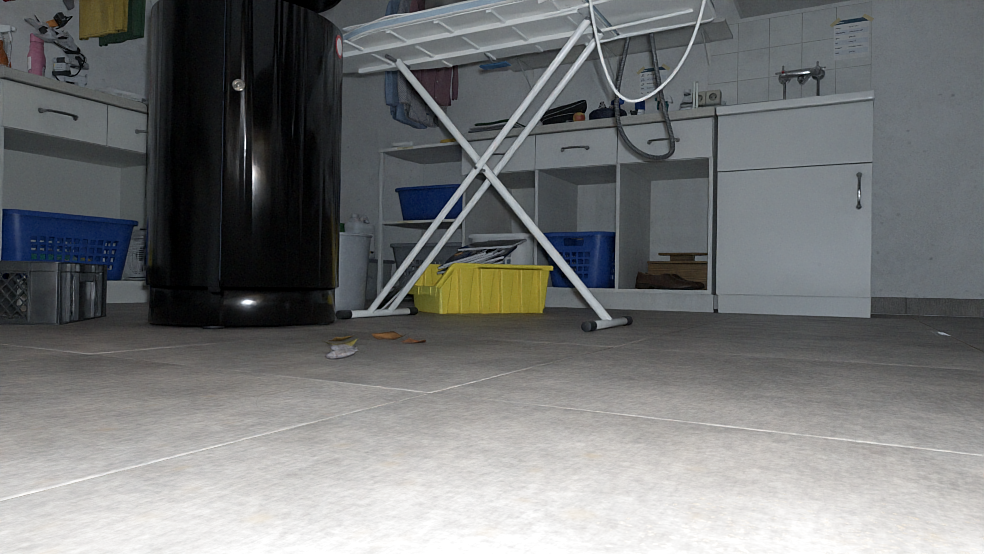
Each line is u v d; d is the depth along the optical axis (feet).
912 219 9.919
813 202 8.855
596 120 10.215
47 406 1.936
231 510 1.096
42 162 9.863
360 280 7.136
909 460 1.489
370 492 1.200
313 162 5.277
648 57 11.878
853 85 10.320
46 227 8.620
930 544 1.000
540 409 2.014
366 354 3.433
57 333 4.357
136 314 6.704
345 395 2.202
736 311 9.518
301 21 5.171
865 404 2.199
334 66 5.529
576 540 0.992
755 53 11.015
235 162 4.919
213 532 1.000
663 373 2.885
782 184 9.041
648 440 1.637
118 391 2.206
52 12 10.013
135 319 5.917
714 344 4.355
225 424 1.737
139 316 6.380
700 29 10.769
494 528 1.035
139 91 11.249
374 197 14.803
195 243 4.899
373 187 14.821
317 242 5.326
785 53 10.795
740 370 3.032
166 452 1.451
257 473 1.305
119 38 9.979
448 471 1.341
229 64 4.914
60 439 1.550
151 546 0.944
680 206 11.507
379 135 14.763
